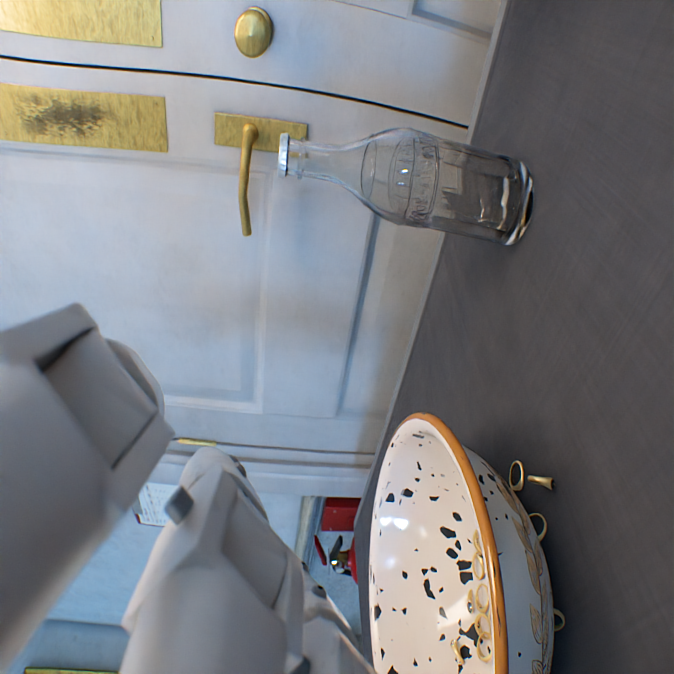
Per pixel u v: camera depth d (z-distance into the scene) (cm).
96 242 65.9
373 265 74.4
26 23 46.0
